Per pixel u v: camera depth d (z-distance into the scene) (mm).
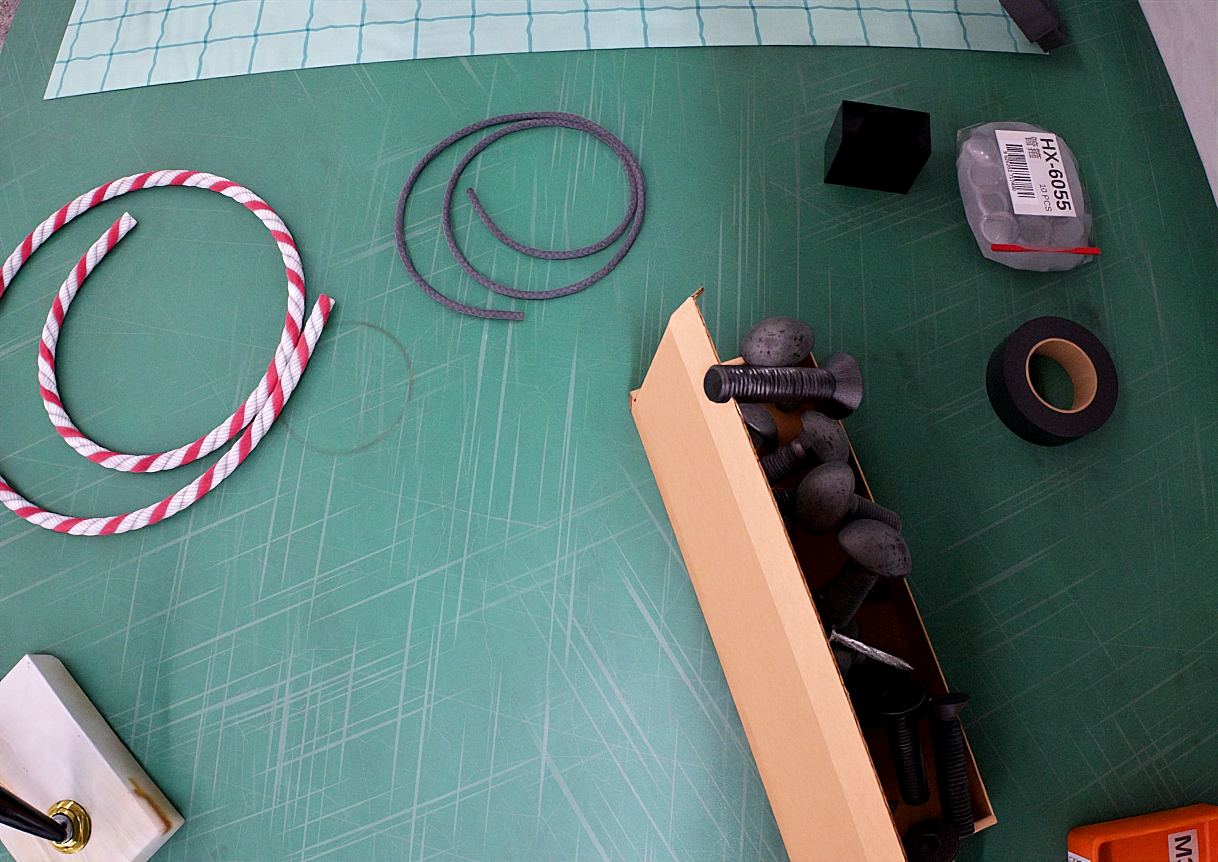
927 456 346
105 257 374
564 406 352
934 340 362
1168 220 382
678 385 264
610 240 371
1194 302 369
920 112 398
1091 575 331
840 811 222
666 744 313
